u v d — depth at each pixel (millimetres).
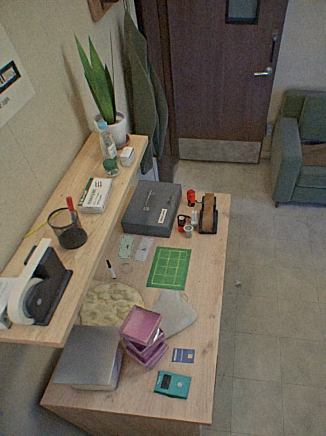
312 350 2106
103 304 1328
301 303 2332
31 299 711
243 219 2886
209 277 1440
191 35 2516
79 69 1191
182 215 1570
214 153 3342
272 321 2234
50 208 1034
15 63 868
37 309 735
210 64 2670
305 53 2678
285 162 2531
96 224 991
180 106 2973
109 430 1437
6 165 854
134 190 1823
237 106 2934
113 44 1481
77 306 817
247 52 2581
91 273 883
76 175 1146
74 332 1098
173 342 1241
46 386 1167
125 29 1481
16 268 879
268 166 3408
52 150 1059
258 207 2992
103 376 1005
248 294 2372
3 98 828
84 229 948
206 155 3369
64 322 777
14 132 873
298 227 2830
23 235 950
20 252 915
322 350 2108
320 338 2161
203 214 1538
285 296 2367
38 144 981
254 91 2818
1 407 943
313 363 2051
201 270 1465
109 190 1071
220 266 1482
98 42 1330
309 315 2271
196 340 1247
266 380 1978
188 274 1449
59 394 1115
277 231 2795
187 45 2572
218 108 2962
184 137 3223
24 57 901
